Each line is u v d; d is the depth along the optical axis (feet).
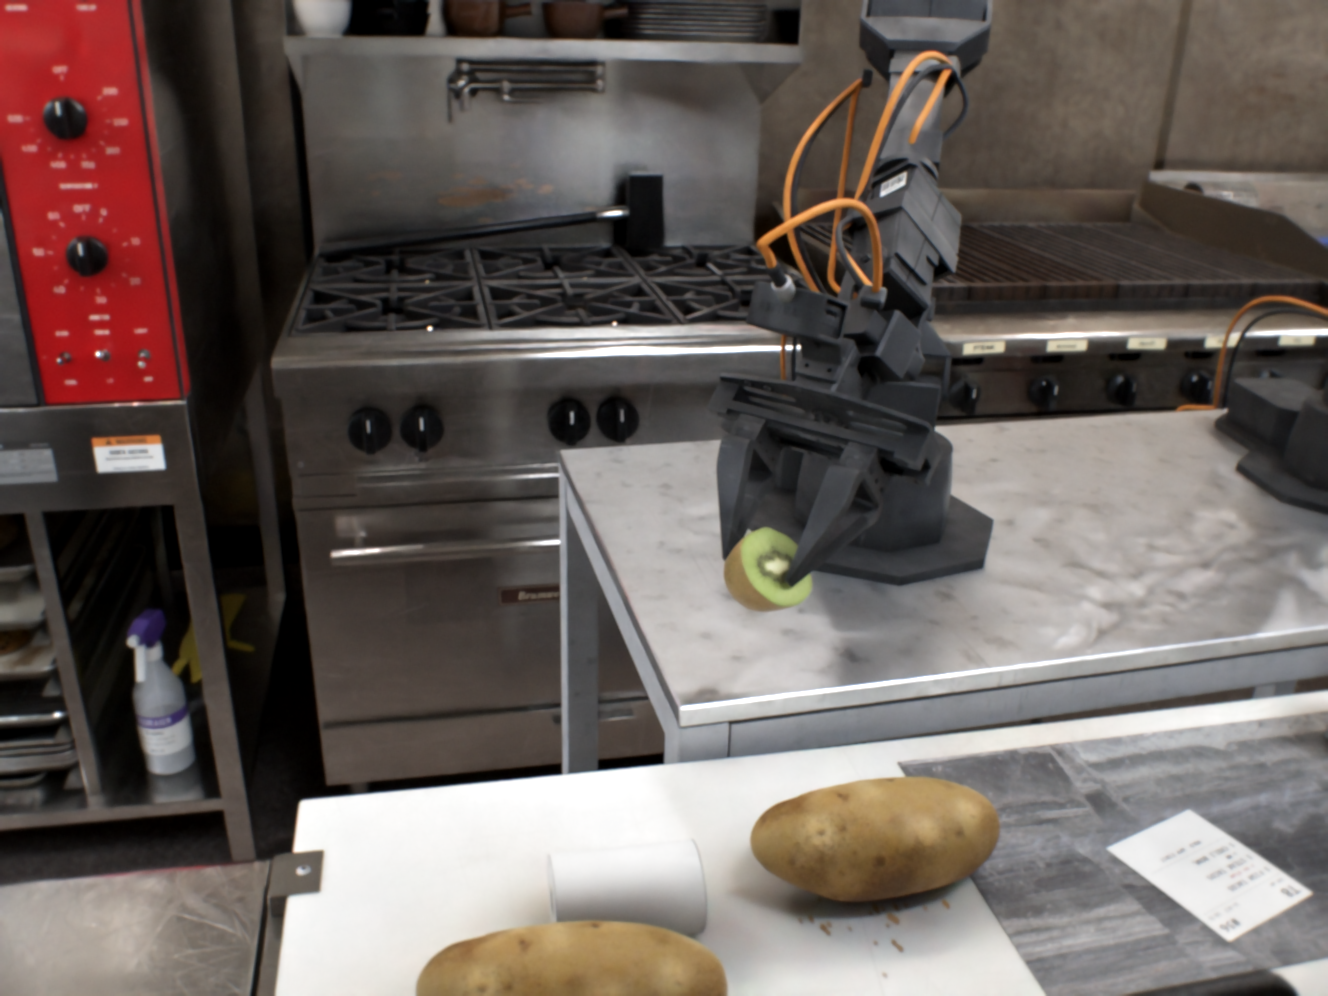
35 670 5.753
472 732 6.279
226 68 6.537
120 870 6.290
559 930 1.687
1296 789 2.345
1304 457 3.594
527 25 6.760
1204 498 3.532
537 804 2.256
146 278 4.794
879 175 2.600
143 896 2.042
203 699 6.847
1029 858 2.137
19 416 4.899
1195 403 6.224
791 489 3.426
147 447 5.067
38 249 4.659
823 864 1.926
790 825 1.952
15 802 5.974
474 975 1.620
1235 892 2.054
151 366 4.944
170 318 4.868
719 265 7.242
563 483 3.732
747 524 2.380
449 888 2.031
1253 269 7.067
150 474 5.120
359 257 7.077
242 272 6.794
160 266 4.787
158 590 7.970
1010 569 3.036
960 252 7.327
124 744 6.486
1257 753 2.463
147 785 6.152
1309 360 6.356
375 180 7.284
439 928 1.941
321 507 5.583
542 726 6.356
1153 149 8.978
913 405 3.036
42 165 4.536
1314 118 9.152
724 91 7.502
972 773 2.379
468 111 6.957
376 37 6.181
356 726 6.123
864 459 2.216
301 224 7.916
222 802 6.089
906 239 2.411
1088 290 6.478
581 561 3.829
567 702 4.043
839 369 2.254
